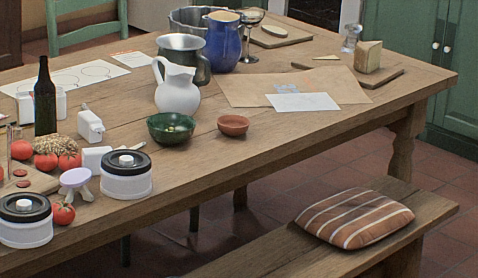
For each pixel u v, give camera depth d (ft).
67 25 19.054
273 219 12.908
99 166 8.112
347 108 9.795
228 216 12.907
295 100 9.872
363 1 15.598
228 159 8.585
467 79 14.575
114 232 8.074
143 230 12.440
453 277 11.848
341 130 9.565
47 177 7.935
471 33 14.324
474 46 14.347
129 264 11.639
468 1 14.216
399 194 10.458
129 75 10.244
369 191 10.044
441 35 14.676
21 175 7.911
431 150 15.168
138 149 8.656
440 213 10.122
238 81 10.261
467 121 14.785
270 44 11.222
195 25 11.501
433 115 15.156
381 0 15.259
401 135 11.030
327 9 16.902
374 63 10.609
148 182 7.879
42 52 18.030
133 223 8.207
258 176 9.253
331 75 10.465
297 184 13.857
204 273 8.831
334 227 9.383
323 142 9.855
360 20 15.704
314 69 10.587
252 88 10.111
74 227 7.373
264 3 16.951
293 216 13.013
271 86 10.186
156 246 12.109
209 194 8.812
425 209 10.184
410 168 11.216
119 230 8.110
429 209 10.189
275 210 13.133
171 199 8.074
